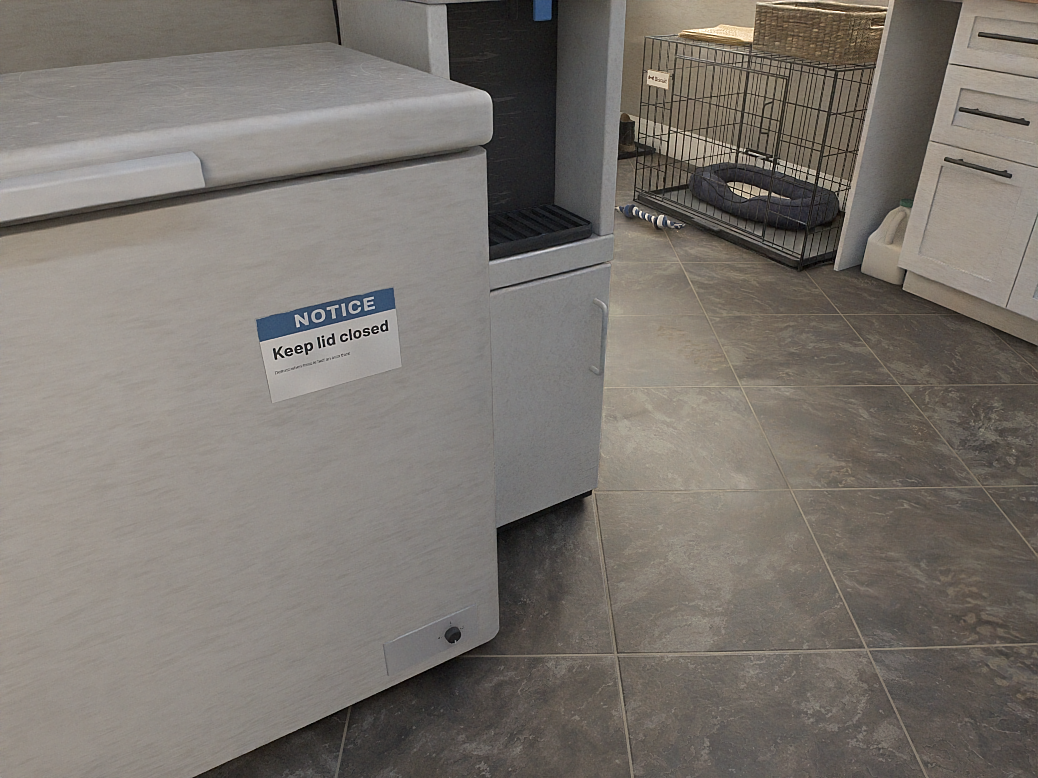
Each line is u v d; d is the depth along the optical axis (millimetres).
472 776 1043
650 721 1115
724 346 2107
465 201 820
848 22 2213
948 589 1330
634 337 2154
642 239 2819
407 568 1025
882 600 1311
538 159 1256
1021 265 2009
